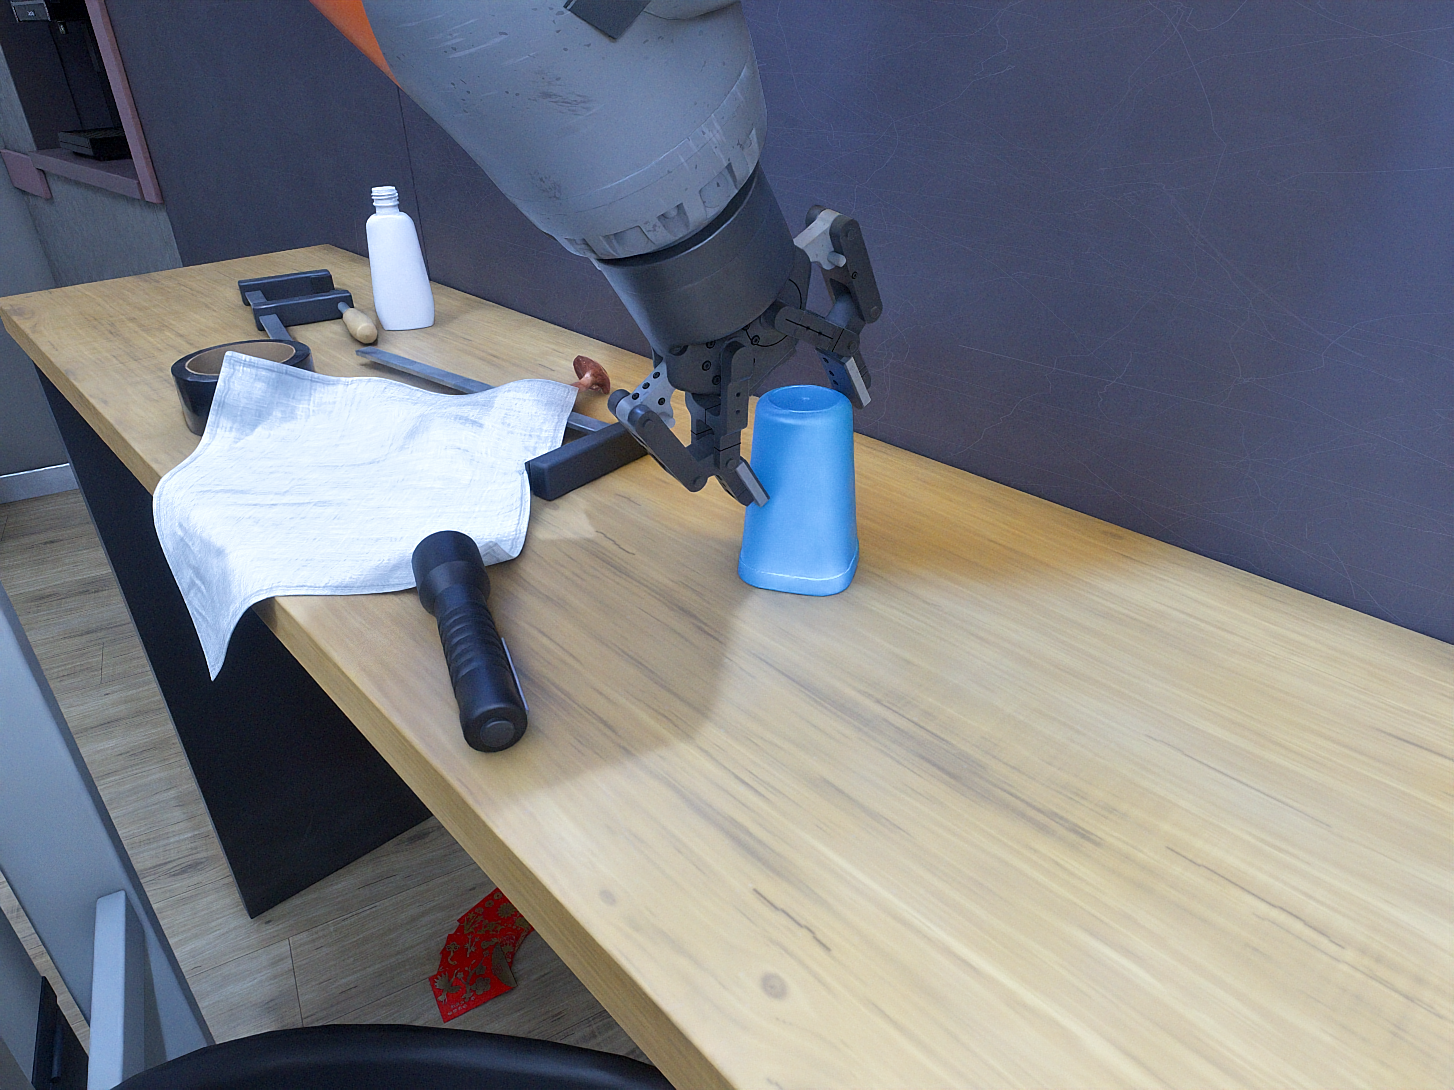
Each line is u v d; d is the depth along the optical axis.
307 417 0.713
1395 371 0.431
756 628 0.473
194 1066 0.485
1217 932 0.313
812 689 0.429
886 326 0.641
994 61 0.521
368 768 1.637
